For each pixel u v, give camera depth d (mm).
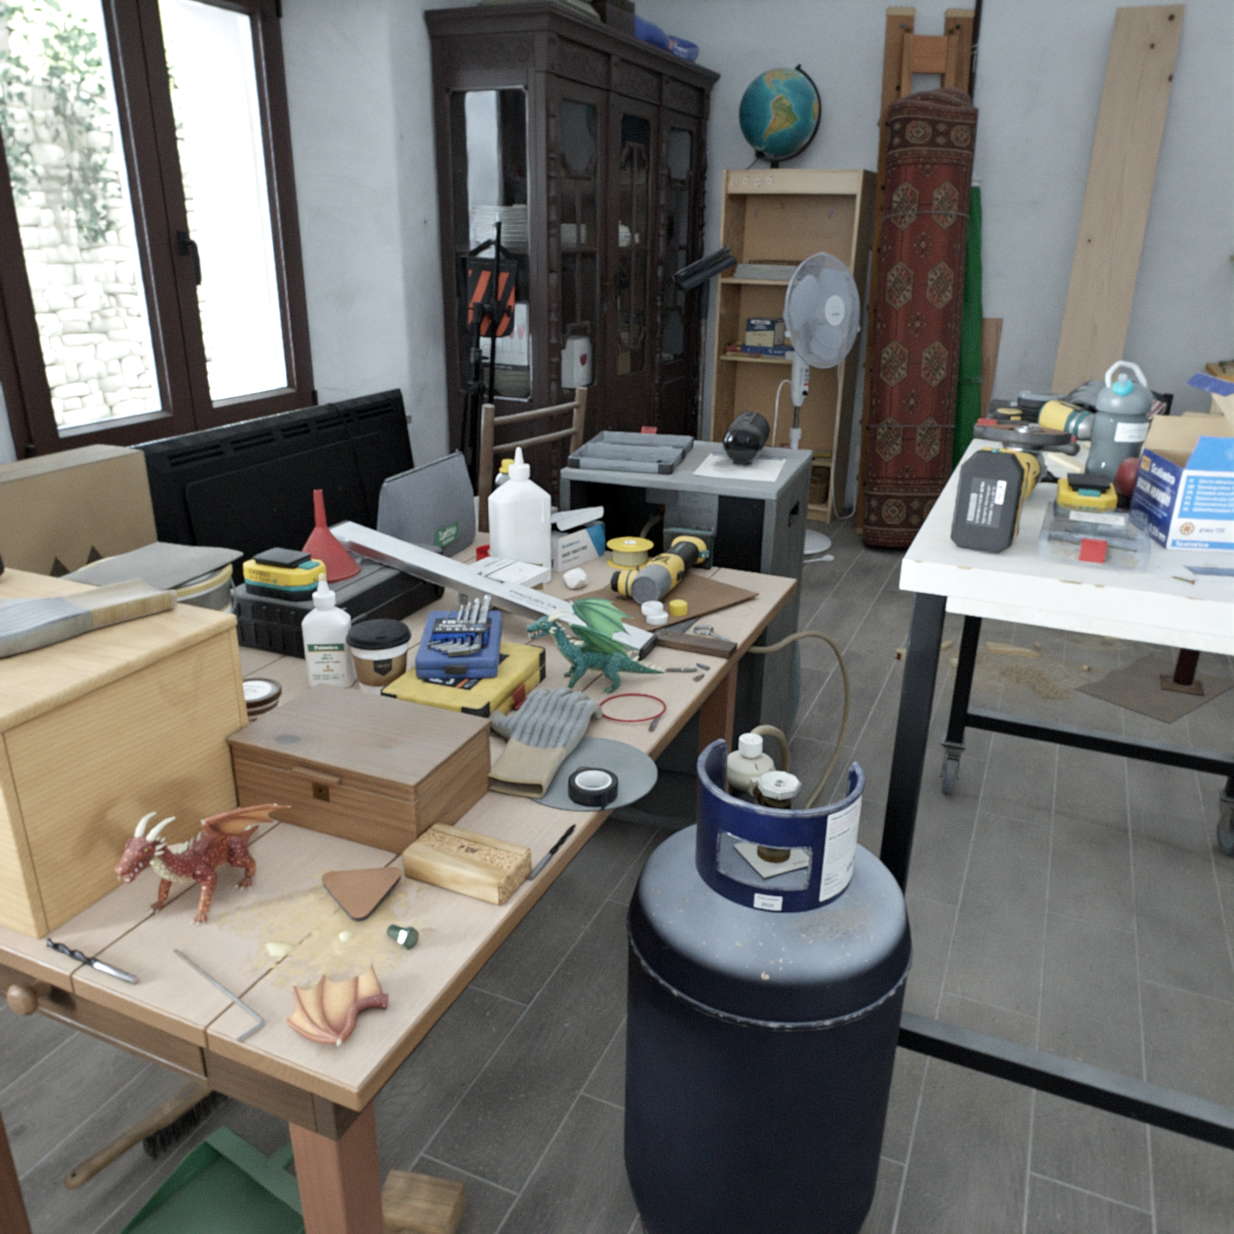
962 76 4351
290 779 1106
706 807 1186
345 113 3335
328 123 3330
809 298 4055
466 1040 1782
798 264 4685
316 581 1551
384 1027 849
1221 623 1143
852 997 1134
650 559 2055
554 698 1338
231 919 976
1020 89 4349
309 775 1079
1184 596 1151
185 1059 923
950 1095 1687
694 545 1962
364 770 1059
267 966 915
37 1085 1673
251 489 2942
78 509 2313
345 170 3393
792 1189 1218
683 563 1879
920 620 1299
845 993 1130
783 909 1165
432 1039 1783
